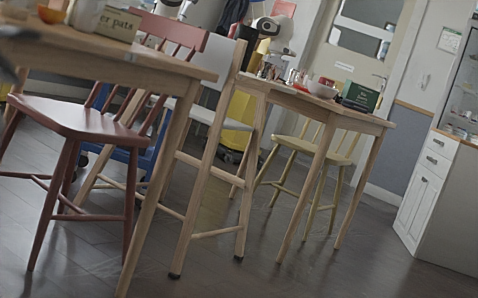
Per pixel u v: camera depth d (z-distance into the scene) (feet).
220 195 12.622
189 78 6.039
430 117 18.643
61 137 12.627
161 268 7.754
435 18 18.633
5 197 8.103
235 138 16.296
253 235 10.637
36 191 8.831
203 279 7.889
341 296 9.029
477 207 12.844
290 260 9.953
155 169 6.227
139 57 5.146
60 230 7.735
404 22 19.364
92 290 6.431
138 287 6.942
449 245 12.981
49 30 4.285
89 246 7.588
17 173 7.295
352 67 20.155
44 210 6.295
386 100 19.279
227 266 8.678
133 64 5.321
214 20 22.097
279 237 11.072
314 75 20.817
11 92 7.294
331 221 12.472
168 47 8.070
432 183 13.611
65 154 6.323
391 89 19.213
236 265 8.848
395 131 19.157
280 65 10.014
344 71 20.284
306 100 9.333
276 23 9.873
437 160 13.778
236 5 21.383
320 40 20.712
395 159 19.126
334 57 20.462
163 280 7.402
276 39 9.949
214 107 22.229
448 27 18.393
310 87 9.661
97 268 7.034
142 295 6.772
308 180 9.375
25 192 8.608
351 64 20.177
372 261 11.592
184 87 6.028
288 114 21.167
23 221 7.544
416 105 18.865
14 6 4.223
